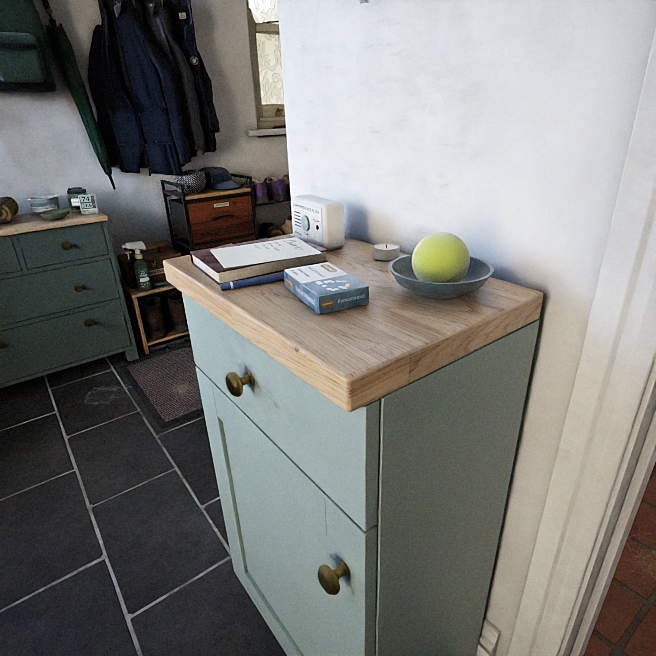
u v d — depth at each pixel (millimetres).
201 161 2366
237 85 2350
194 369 2005
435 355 427
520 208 541
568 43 449
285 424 543
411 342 417
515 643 744
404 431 438
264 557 816
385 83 653
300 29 767
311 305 493
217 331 645
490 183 564
